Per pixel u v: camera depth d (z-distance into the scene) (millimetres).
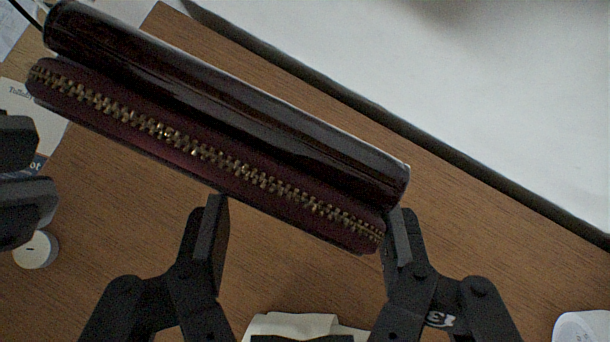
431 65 355
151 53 152
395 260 164
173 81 152
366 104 514
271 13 430
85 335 138
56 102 150
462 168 534
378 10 326
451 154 511
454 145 482
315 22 397
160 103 157
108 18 154
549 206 492
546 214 520
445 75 358
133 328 155
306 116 160
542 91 306
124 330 140
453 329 160
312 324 438
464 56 319
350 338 140
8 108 829
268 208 159
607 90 269
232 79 158
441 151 520
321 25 396
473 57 314
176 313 158
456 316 156
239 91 156
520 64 292
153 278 160
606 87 268
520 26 260
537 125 350
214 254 168
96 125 152
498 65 307
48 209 140
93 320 141
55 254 467
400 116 491
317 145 157
